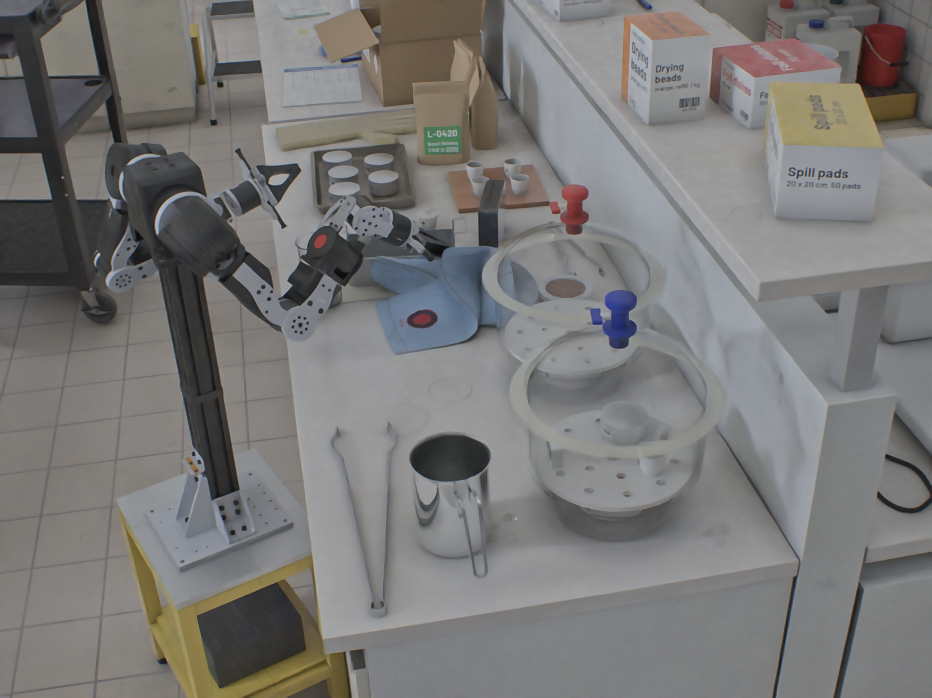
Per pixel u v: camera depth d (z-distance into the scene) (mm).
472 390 1952
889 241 1397
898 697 1788
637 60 1729
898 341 1948
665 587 1557
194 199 1832
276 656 2427
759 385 1651
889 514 1651
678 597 1575
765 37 5516
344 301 2213
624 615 1574
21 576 2901
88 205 4278
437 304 2170
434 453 1634
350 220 1980
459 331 2104
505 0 2978
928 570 1664
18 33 3389
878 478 1526
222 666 2357
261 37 3613
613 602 1554
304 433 1866
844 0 5405
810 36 5059
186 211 1824
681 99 1717
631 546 1617
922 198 1493
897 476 1722
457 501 1544
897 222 1438
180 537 2286
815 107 1501
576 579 1566
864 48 5197
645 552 1605
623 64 1792
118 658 2661
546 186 2620
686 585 1563
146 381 3632
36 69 3445
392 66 3017
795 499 1575
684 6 2228
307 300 1951
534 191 2571
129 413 3488
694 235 1838
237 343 3804
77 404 3537
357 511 1700
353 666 1541
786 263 1359
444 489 1541
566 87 2493
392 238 2030
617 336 1517
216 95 5774
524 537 1640
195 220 1814
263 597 2464
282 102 3125
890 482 1711
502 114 2996
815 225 1438
